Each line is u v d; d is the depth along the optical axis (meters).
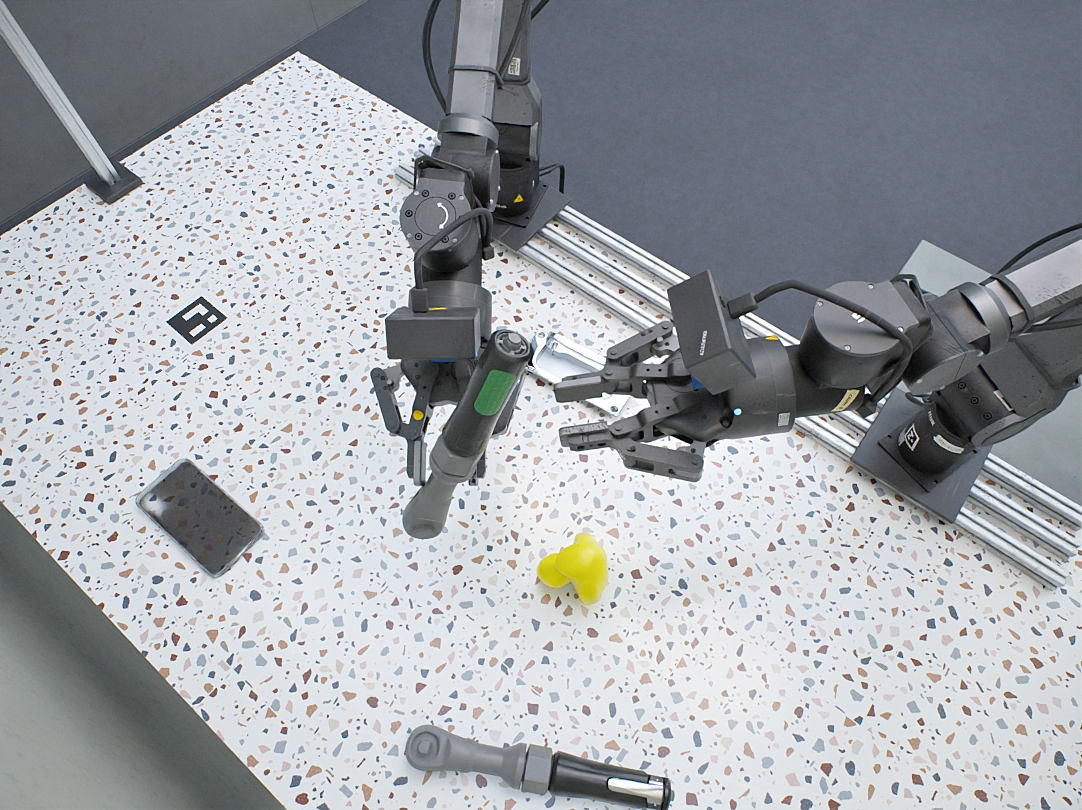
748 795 0.651
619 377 0.528
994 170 2.164
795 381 0.493
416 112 2.244
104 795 0.613
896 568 0.763
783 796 0.651
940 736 0.679
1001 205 2.088
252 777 1.002
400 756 0.661
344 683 0.693
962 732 0.681
